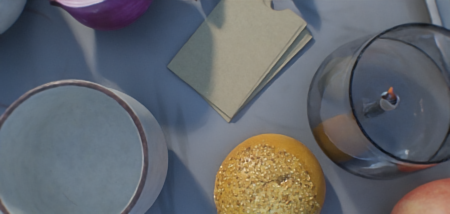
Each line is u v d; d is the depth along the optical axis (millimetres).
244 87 332
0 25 308
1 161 255
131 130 320
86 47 340
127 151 320
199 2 344
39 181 301
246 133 333
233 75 333
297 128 333
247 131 333
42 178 304
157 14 343
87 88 251
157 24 342
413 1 344
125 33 341
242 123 333
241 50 334
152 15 342
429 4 325
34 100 256
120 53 339
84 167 318
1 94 335
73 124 317
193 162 330
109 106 314
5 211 242
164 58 339
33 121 282
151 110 334
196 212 326
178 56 335
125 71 338
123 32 341
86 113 317
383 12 343
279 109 335
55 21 342
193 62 334
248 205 291
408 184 329
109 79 337
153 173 258
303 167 299
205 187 328
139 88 336
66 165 317
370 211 326
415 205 270
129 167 318
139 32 341
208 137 332
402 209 277
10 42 340
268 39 335
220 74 333
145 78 337
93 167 318
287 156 299
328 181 329
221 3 338
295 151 304
